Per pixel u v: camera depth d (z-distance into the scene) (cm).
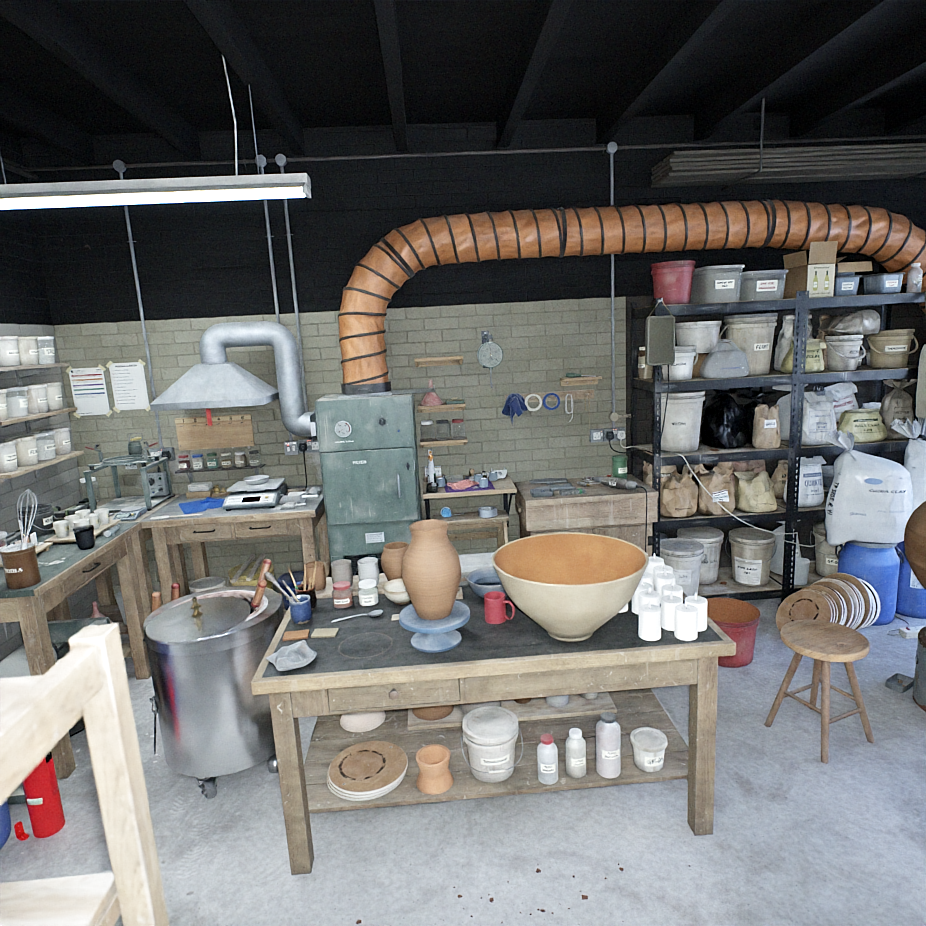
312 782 242.5
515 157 397.5
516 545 243.2
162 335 404.1
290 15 253.8
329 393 418.0
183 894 219.6
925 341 437.9
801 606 375.8
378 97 344.1
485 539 444.5
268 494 378.3
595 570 242.5
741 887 210.9
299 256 400.3
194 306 402.0
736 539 416.7
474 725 239.5
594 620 208.7
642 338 424.6
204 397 361.5
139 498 406.3
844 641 272.3
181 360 407.8
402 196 397.5
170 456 413.6
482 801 256.0
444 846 234.4
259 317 405.9
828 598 367.6
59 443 369.4
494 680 216.0
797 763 268.3
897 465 366.9
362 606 260.4
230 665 257.9
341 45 281.7
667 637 221.1
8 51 271.1
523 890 214.1
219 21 226.2
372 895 215.3
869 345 398.6
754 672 339.6
